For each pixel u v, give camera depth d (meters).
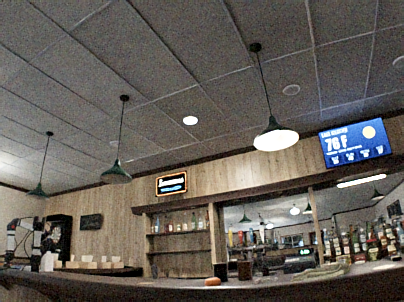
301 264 2.639
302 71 2.434
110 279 1.515
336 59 2.263
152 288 0.878
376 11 1.698
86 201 5.330
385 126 3.221
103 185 5.245
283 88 2.695
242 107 3.013
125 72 2.291
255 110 3.091
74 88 2.409
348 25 1.862
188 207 3.956
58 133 3.226
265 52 2.179
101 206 5.062
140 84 2.480
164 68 2.298
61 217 5.074
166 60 2.202
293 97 2.863
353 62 2.297
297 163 3.640
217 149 4.106
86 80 2.323
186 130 3.452
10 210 5.089
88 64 2.125
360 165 2.945
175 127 3.354
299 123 3.458
